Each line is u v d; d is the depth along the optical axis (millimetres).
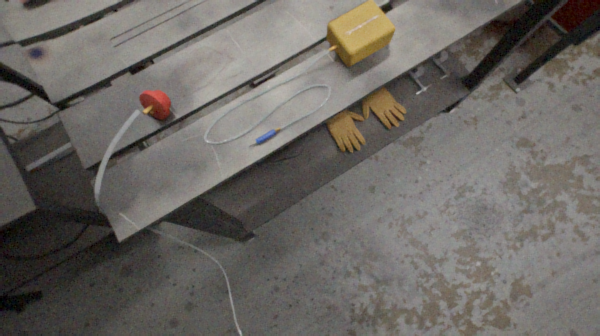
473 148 1447
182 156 494
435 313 1262
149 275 1303
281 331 1245
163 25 559
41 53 543
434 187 1398
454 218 1362
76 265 1315
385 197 1386
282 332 1244
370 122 1253
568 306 1271
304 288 1287
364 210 1371
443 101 1277
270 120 510
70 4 570
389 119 1241
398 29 556
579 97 1512
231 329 1248
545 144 1451
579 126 1473
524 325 1251
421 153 1441
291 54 543
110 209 472
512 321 1254
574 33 1222
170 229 1352
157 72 534
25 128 1477
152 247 1332
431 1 571
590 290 1288
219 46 547
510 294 1280
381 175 1413
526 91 1523
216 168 489
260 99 520
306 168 1203
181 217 599
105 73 533
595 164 1425
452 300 1274
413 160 1432
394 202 1381
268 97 521
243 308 1268
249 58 541
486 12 564
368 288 1287
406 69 534
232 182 1189
